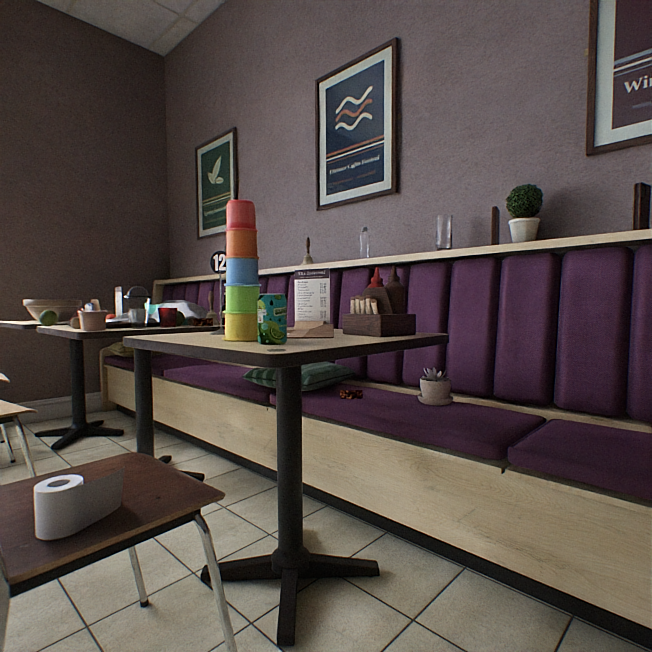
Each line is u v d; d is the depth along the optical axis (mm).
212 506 1730
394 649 1005
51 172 3061
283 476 1228
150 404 1945
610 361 1323
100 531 703
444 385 1526
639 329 1280
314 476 1699
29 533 700
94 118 3254
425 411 1442
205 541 784
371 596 1189
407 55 1976
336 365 1958
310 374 1759
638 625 1014
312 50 2402
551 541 1086
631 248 1380
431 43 1888
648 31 1346
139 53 3481
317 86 2353
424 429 1305
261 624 1086
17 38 2890
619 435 1189
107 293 3366
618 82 1407
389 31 2039
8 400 2924
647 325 1267
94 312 1531
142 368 1914
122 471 778
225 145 3025
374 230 2154
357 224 2230
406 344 1067
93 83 3240
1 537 688
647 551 947
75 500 696
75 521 698
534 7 1588
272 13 2628
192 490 859
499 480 1174
